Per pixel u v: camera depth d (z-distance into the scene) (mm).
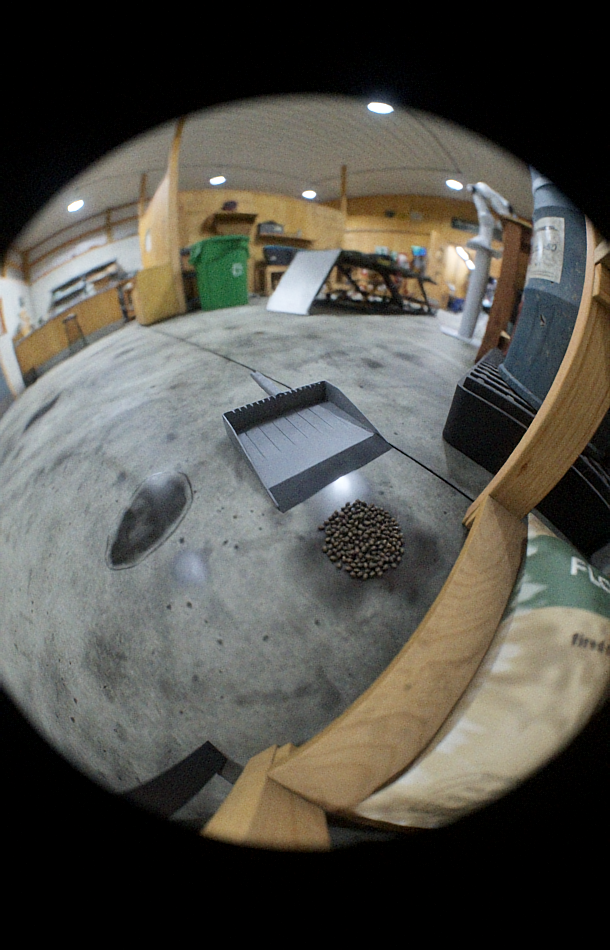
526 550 141
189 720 114
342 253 1158
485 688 68
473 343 1368
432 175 1228
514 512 209
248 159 1290
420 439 421
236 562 251
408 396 547
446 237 2922
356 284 1886
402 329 1262
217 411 472
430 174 1217
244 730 118
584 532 200
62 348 1893
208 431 422
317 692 154
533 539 139
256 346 813
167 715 111
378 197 3038
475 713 56
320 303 1859
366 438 405
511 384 315
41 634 104
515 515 208
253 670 168
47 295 1439
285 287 1454
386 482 342
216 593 222
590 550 204
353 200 3516
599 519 163
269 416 452
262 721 128
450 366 796
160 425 441
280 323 1159
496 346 767
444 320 2481
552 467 148
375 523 285
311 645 190
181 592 217
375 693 107
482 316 5118
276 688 156
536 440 156
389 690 108
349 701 146
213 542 266
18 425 578
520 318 262
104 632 158
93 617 165
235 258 1589
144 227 1535
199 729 109
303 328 1053
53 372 1516
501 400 286
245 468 356
